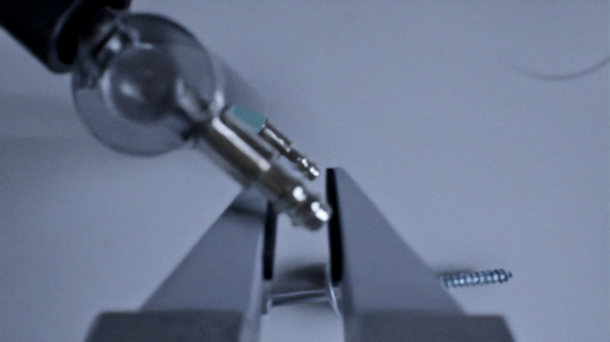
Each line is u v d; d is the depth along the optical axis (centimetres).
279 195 9.0
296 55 19.4
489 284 20.0
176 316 7.1
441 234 19.9
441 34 19.2
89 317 20.5
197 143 8.9
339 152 19.7
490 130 19.5
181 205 20.0
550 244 19.8
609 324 20.0
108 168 20.0
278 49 19.4
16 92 19.8
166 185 20.0
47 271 20.4
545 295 20.0
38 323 20.6
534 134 19.5
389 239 9.2
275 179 9.0
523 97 19.3
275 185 9.0
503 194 19.7
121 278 20.4
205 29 19.4
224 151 8.9
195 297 7.8
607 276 19.9
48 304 20.5
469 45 19.2
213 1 19.3
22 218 20.2
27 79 19.8
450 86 19.4
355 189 11.0
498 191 19.7
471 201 19.7
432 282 8.1
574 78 19.2
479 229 19.8
